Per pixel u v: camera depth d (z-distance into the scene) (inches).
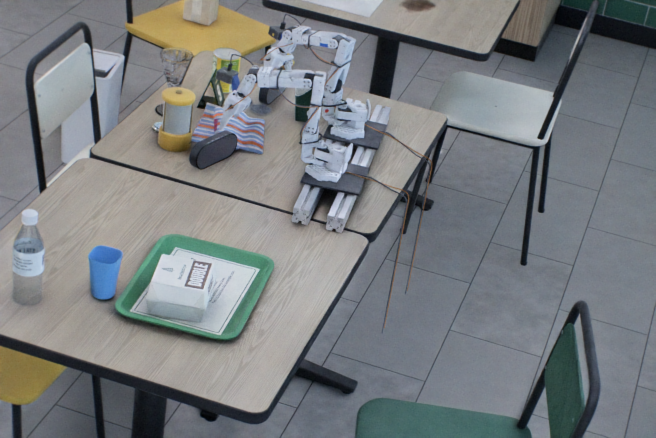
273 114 150.59
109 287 116.08
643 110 238.67
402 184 141.47
